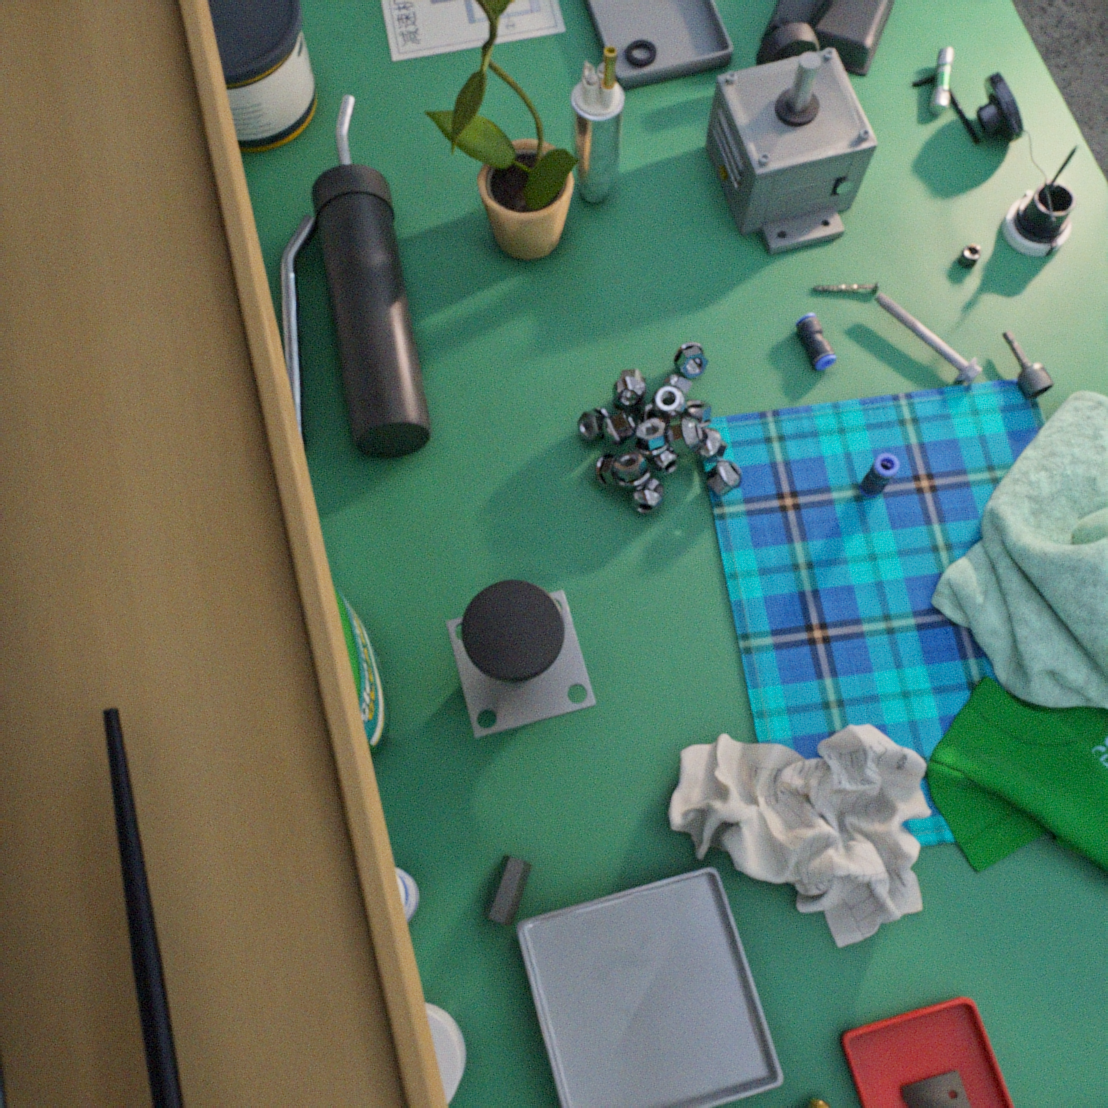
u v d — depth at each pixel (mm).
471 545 699
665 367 738
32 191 357
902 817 611
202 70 362
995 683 654
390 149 800
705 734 657
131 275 346
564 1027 603
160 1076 256
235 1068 271
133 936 267
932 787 639
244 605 310
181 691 302
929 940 617
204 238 350
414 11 840
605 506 706
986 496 701
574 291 758
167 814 291
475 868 634
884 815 623
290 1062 271
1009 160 787
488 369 740
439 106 811
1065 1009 604
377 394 672
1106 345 737
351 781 285
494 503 708
